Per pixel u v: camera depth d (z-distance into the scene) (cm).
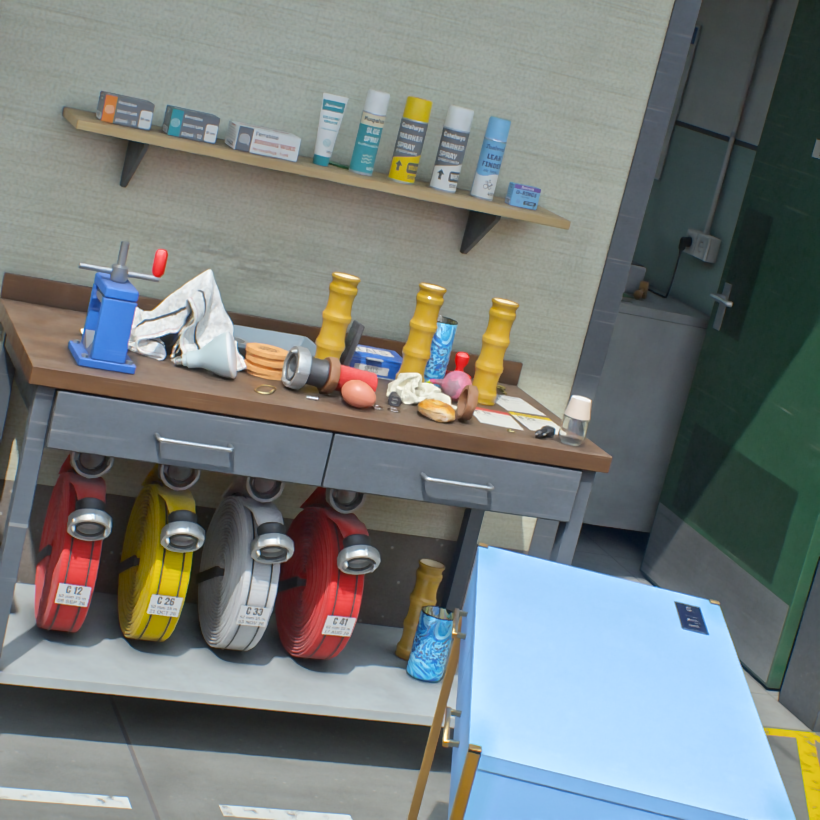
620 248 486.4
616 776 272.5
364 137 443.2
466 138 450.7
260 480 439.9
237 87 445.2
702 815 268.7
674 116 727.1
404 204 465.9
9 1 424.2
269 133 433.4
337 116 441.4
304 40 447.0
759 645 581.0
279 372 424.8
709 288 683.6
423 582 466.7
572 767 271.8
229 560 439.9
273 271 460.4
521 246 478.5
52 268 443.8
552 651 319.7
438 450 417.6
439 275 473.9
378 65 454.1
